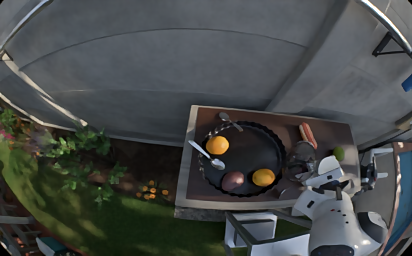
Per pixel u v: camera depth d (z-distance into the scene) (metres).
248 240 0.461
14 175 0.937
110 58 0.405
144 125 1.025
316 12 0.188
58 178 1.135
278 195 0.412
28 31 0.158
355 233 0.073
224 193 0.389
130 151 1.377
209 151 0.445
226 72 0.461
